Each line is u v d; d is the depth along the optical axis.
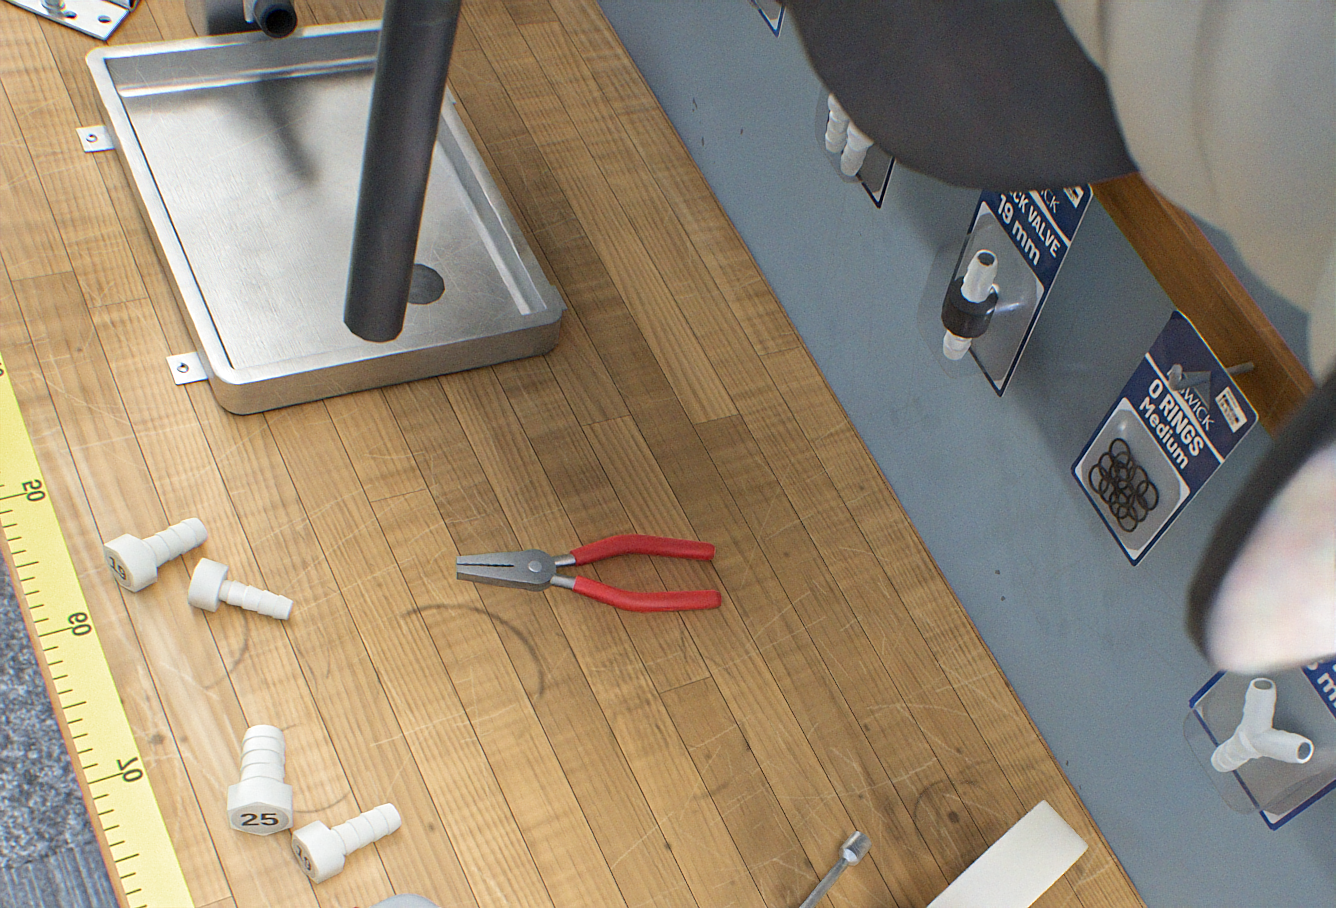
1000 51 0.403
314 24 1.037
